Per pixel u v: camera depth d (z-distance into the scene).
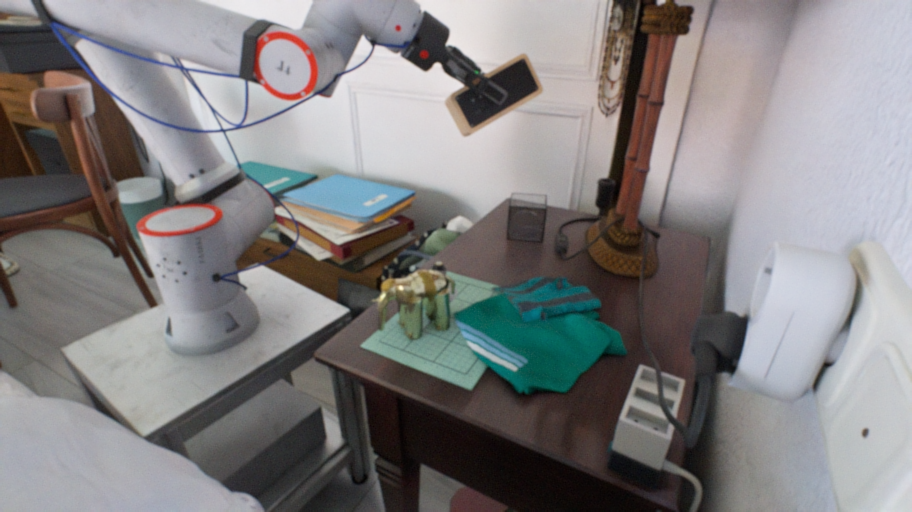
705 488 0.541
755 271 0.591
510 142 1.346
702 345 0.271
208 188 0.782
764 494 0.330
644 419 0.458
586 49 1.146
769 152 0.743
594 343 0.643
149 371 0.713
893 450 0.169
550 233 0.987
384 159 1.594
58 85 1.507
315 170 1.830
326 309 0.867
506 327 0.664
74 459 0.215
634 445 0.448
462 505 0.991
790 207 0.490
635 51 1.657
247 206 0.824
